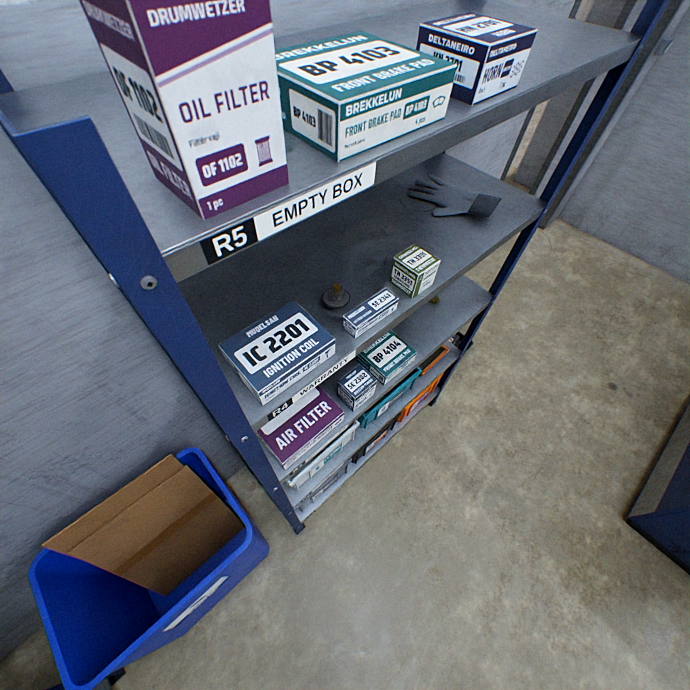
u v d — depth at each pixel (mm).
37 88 414
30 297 572
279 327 581
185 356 329
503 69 415
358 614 1360
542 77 486
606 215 2686
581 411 1903
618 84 679
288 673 1255
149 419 974
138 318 740
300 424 850
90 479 964
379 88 308
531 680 1262
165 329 292
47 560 962
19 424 706
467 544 1512
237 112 237
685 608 1400
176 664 1261
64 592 968
